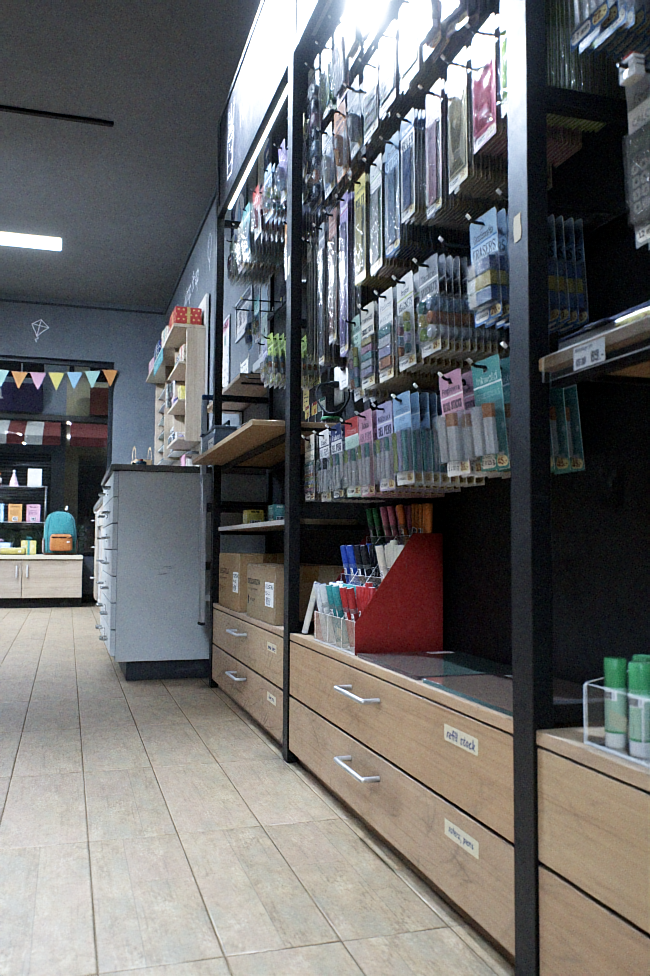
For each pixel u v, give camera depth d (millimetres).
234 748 2321
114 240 6708
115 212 6144
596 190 1341
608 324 954
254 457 3058
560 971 974
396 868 1462
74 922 1244
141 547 3507
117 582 3471
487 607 1654
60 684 3370
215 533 3353
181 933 1211
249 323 3290
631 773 861
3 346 8110
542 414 1067
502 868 1107
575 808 953
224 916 1267
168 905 1305
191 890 1363
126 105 4650
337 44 2025
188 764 2150
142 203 5979
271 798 1863
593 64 1214
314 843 1582
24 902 1313
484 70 1306
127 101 4608
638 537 1222
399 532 1952
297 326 2242
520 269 1092
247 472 3643
